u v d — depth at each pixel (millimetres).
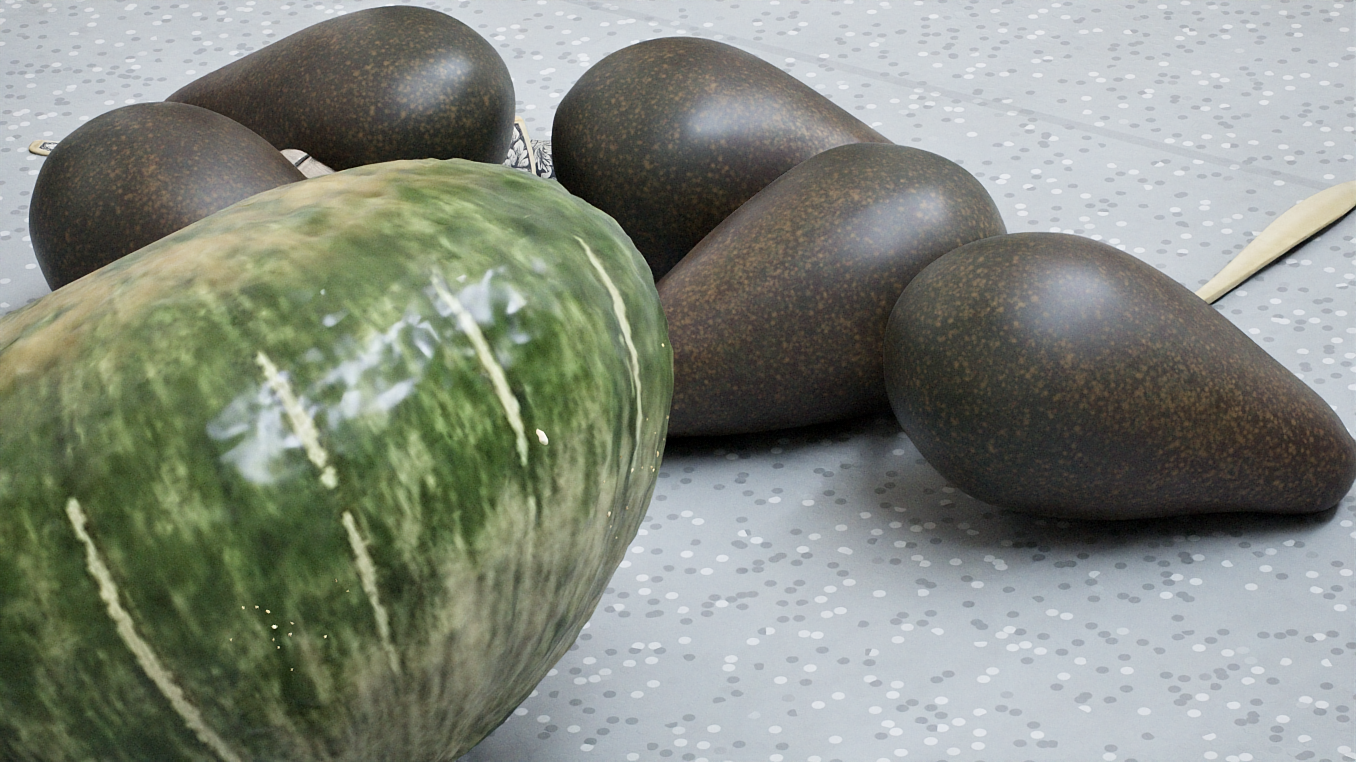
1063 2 1206
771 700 894
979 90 1157
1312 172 1102
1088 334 915
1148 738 874
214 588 751
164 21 1226
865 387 975
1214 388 924
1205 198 1092
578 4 1222
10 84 1192
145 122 1018
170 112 1022
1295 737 872
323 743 772
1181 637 908
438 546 766
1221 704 884
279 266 781
